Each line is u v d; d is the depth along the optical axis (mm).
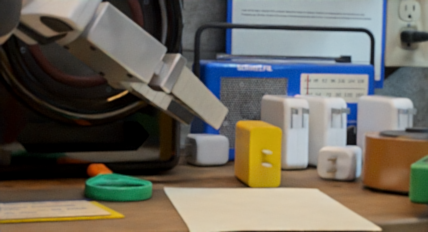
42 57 1046
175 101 1068
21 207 874
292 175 1151
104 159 1093
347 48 1421
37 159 1062
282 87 1280
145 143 1111
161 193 996
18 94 1035
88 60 1004
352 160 1104
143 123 1109
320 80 1289
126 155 1103
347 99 1302
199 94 1013
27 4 906
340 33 1415
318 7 1400
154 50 981
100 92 1088
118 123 1144
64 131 1118
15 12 834
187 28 1400
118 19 957
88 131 1130
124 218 856
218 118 1038
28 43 952
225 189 1019
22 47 1049
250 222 846
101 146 1118
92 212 860
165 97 1063
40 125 1106
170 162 1121
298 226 833
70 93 1074
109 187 937
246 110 1279
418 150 1006
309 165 1234
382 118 1238
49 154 1067
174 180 1088
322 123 1201
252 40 1369
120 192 935
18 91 1033
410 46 1473
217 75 1246
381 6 1435
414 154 1007
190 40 1403
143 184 978
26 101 1038
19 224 816
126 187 991
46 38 932
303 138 1187
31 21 910
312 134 1221
